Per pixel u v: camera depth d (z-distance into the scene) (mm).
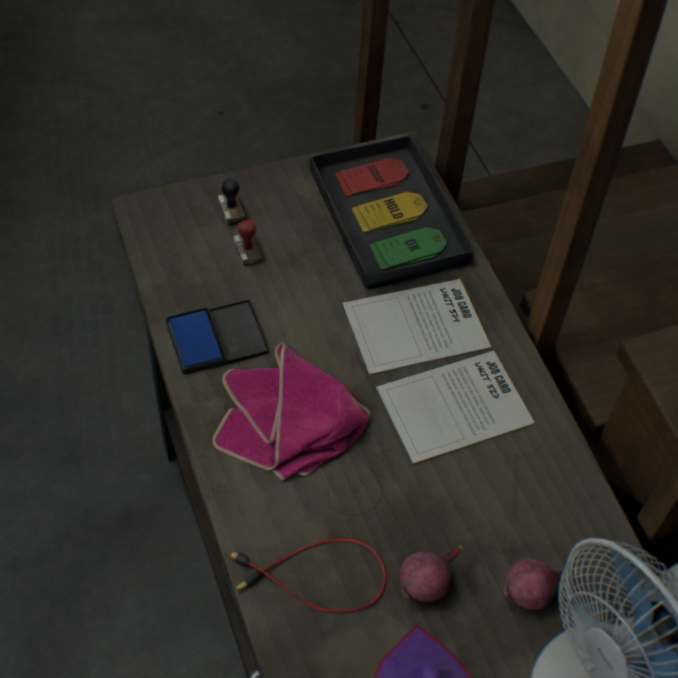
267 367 1786
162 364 1783
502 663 1497
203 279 1890
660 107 3067
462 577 1576
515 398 1760
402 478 1672
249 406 1728
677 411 1572
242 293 1874
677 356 1632
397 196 2009
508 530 1623
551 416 1746
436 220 1983
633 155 3054
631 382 1668
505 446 1710
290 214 1985
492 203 2919
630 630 1166
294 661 1492
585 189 1551
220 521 1618
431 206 2003
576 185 1574
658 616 1297
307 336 1825
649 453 1662
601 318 1928
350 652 1503
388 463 1687
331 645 1508
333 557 1590
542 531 1623
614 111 1431
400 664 1479
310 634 1517
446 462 1690
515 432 1726
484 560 1593
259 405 1729
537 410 1752
